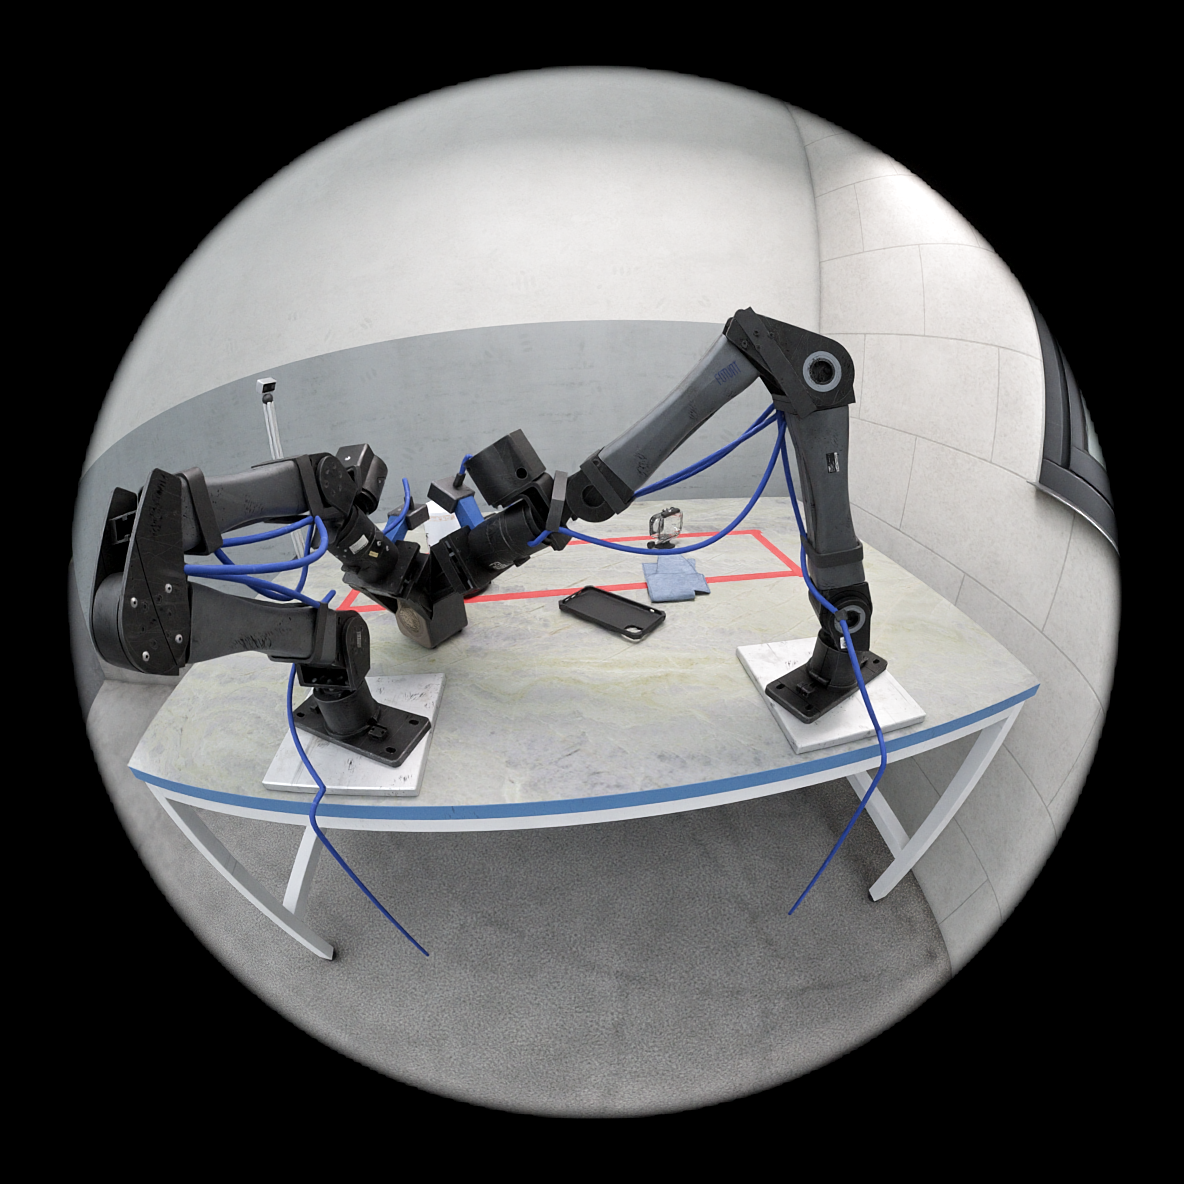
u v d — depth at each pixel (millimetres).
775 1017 621
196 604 231
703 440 1356
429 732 488
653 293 1133
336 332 1082
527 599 786
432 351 1154
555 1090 489
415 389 1200
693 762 456
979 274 499
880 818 856
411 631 659
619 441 423
